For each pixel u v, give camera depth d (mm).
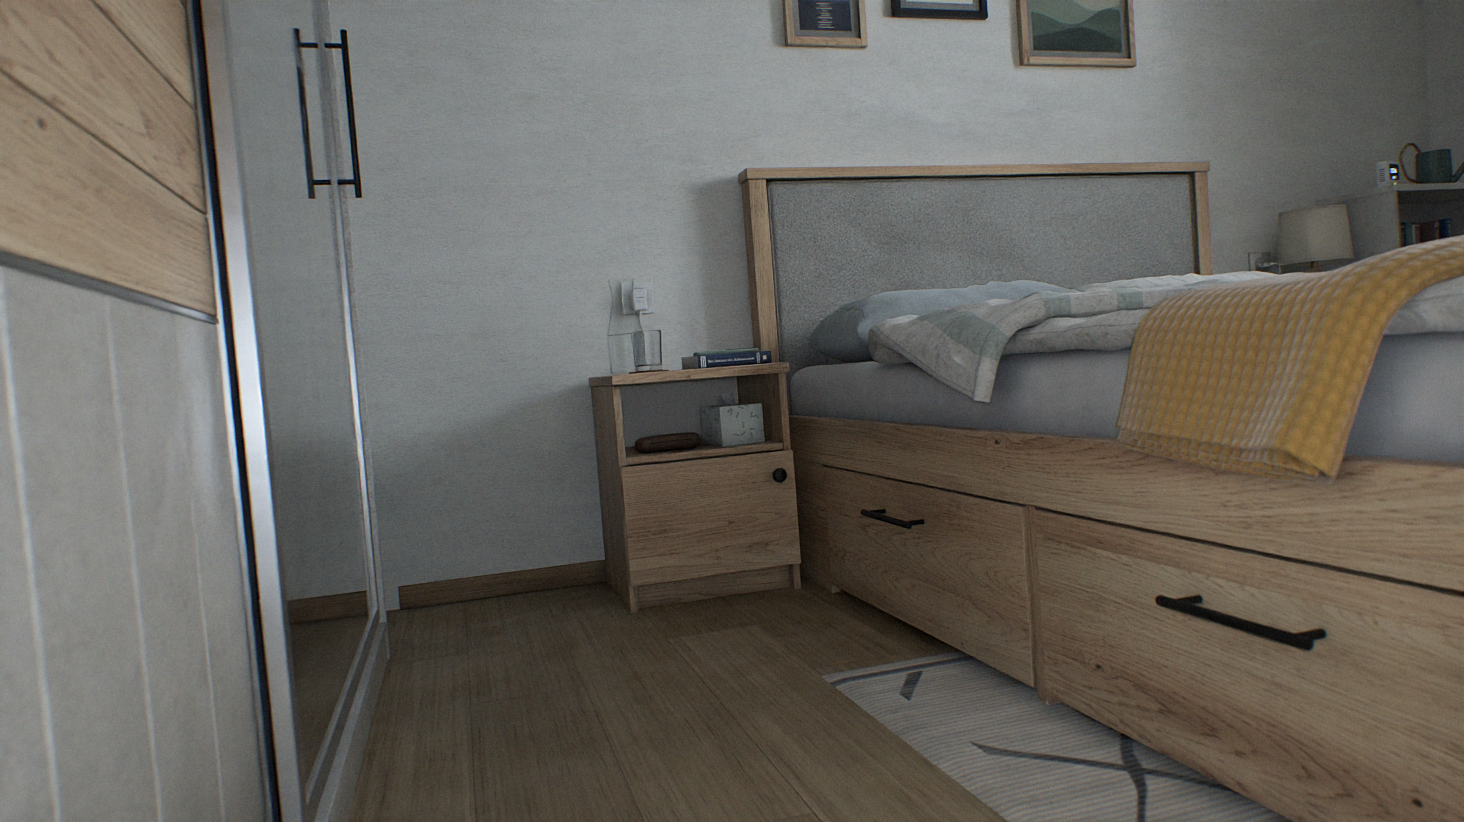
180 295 808
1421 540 824
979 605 1557
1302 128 3146
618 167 2504
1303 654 954
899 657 1689
